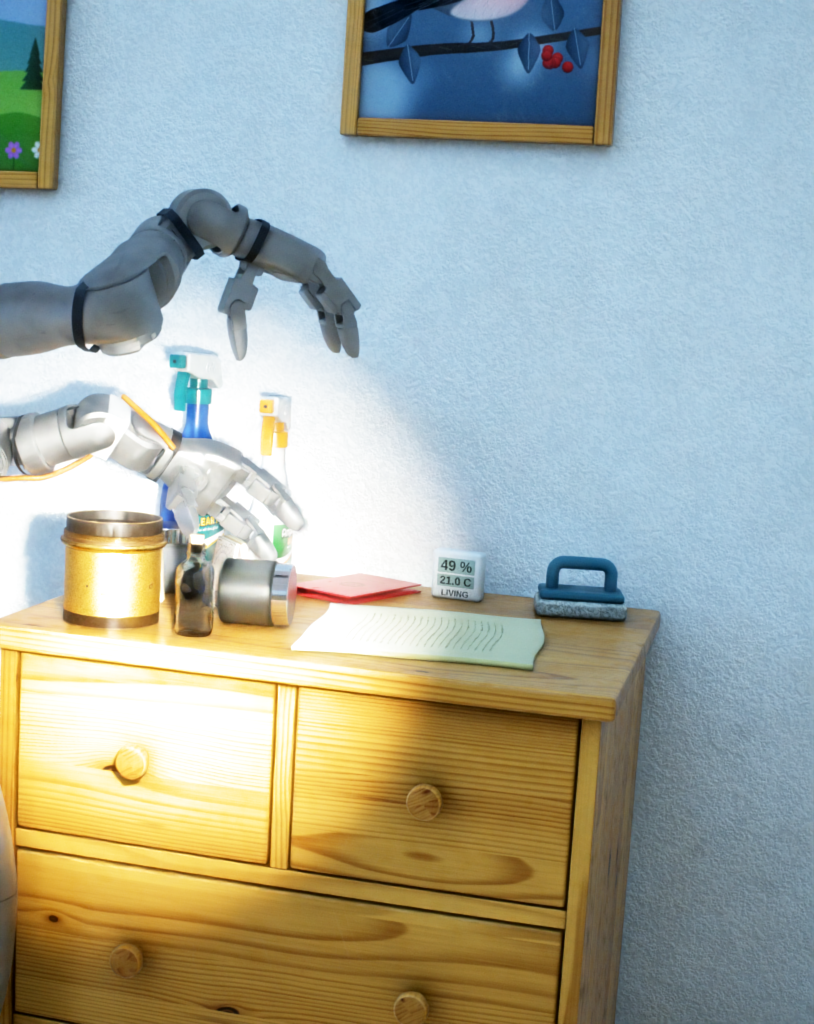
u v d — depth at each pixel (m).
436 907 1.563
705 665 1.952
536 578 1.989
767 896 1.964
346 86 1.956
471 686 1.506
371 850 1.570
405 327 1.994
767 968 1.974
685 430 1.928
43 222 2.091
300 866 1.589
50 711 1.635
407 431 2.007
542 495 1.977
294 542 2.057
